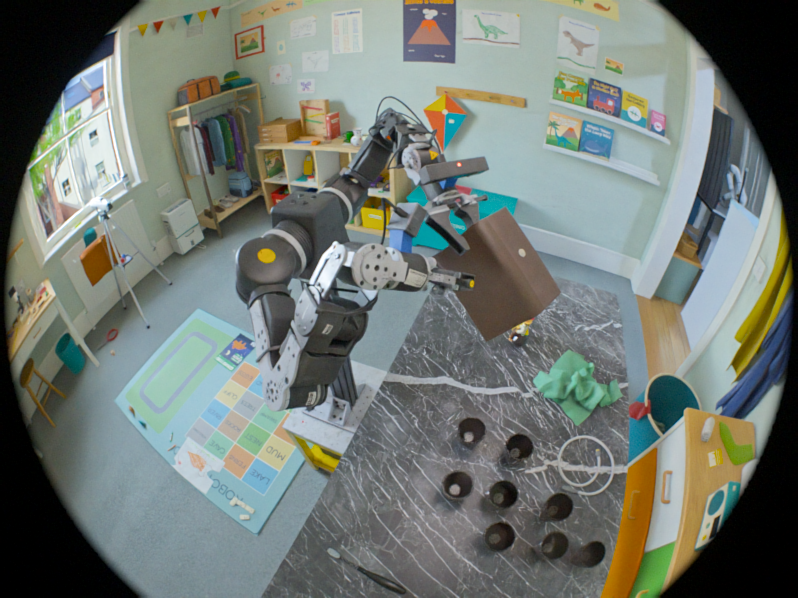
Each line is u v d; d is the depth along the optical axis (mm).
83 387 1525
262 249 525
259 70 2530
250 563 978
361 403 1121
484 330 596
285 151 2654
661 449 697
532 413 789
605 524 530
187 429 1454
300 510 1211
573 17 1344
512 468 681
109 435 1314
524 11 1478
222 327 2030
